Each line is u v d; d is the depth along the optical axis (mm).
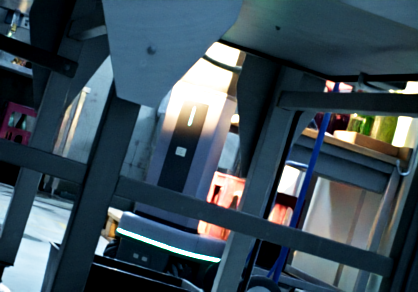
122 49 2250
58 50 3560
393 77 3332
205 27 2285
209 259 5186
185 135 5166
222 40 3733
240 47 3747
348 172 5257
